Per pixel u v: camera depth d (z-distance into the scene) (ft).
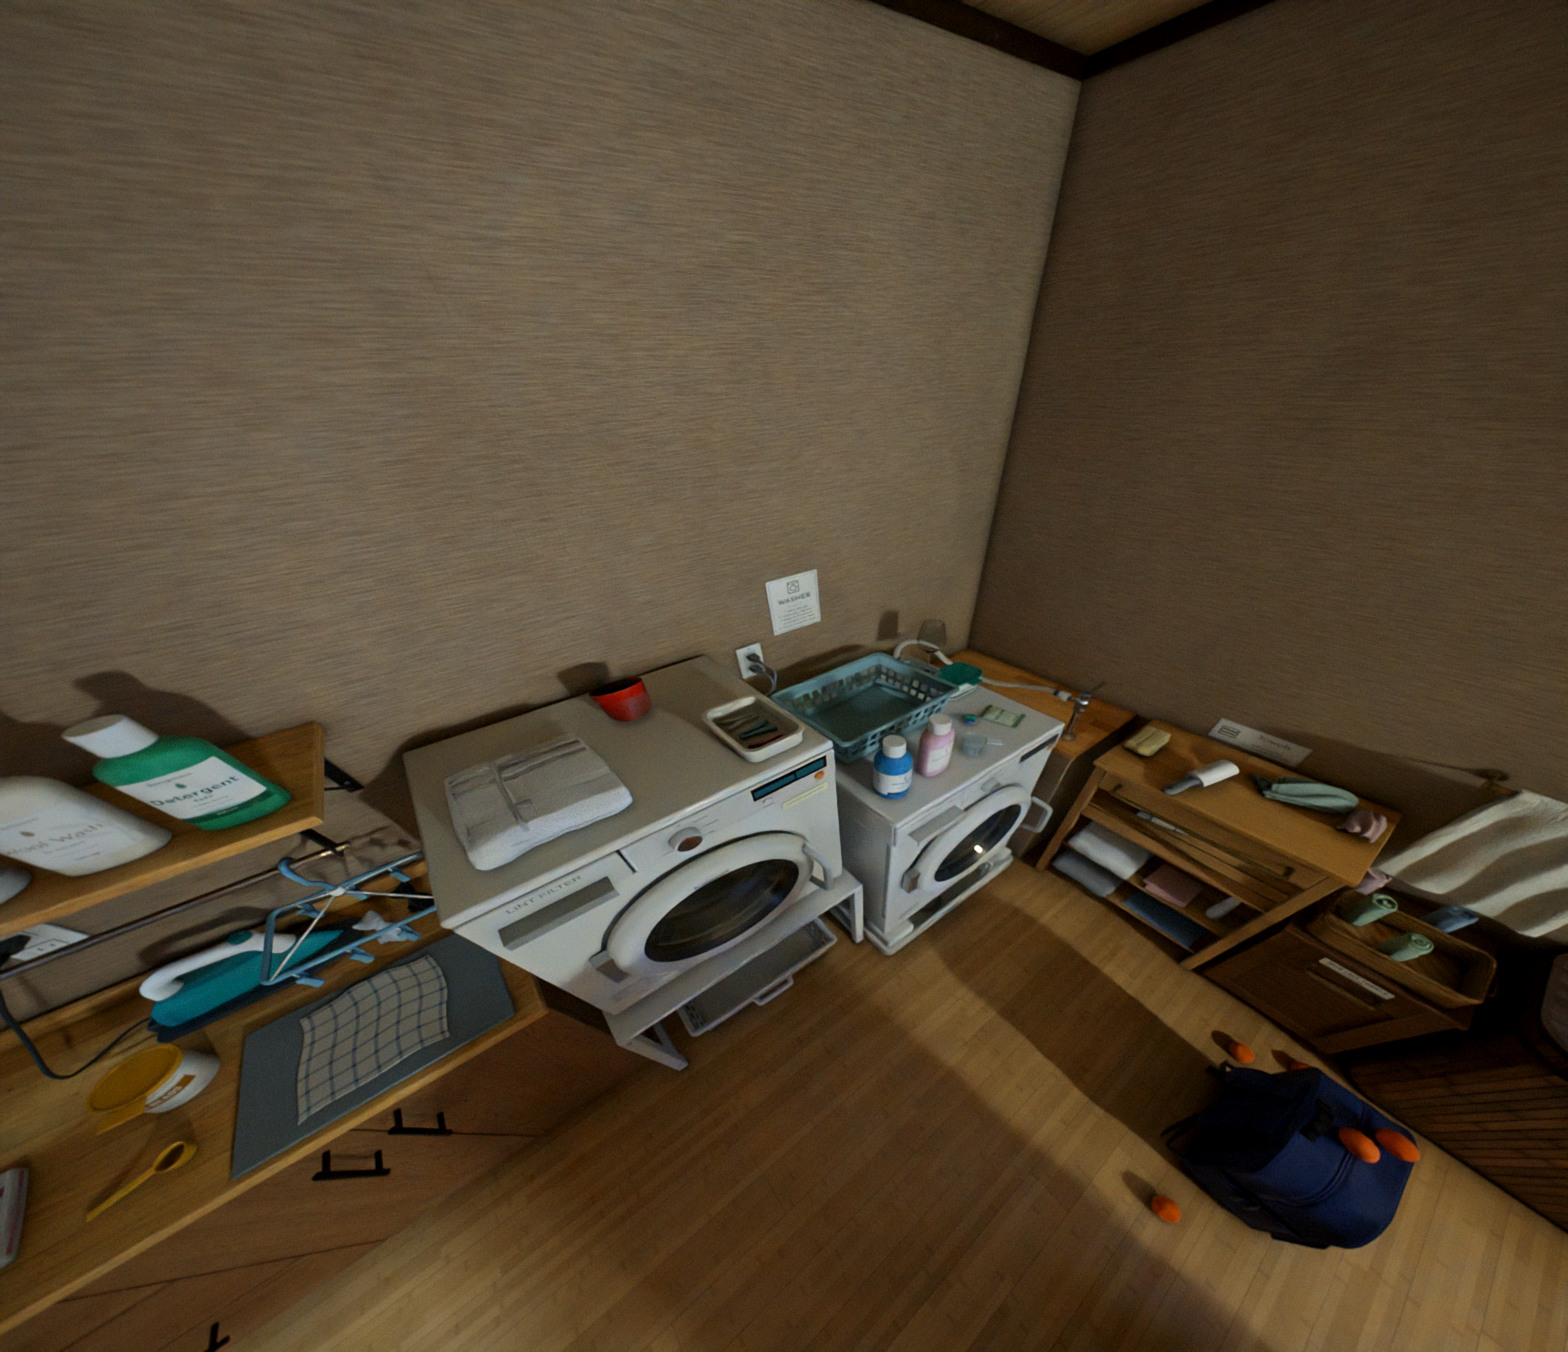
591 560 3.030
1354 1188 2.848
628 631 3.464
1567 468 2.489
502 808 2.340
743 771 2.730
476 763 2.891
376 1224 3.305
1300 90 2.476
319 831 3.061
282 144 1.647
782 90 2.268
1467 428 2.647
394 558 2.472
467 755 2.959
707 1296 3.397
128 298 1.653
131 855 1.895
